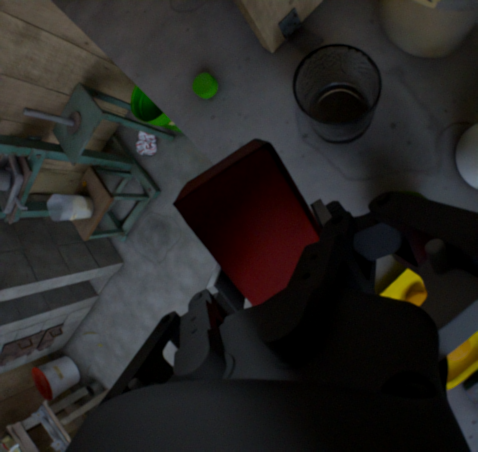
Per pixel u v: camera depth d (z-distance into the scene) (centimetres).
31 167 101.2
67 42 99.4
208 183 11.8
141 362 9.8
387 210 8.3
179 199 12.2
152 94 42.3
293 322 5.5
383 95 28.8
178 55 40.0
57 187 163.4
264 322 6.1
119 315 172.9
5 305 122.8
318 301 6.1
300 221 12.5
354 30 29.4
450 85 25.3
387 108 28.7
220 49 37.0
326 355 5.1
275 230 12.6
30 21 80.3
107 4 47.2
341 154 31.4
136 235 162.3
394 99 28.3
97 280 177.0
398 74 27.8
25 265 113.4
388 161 29.2
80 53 108.4
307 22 31.7
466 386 24.6
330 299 6.7
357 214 31.0
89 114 103.1
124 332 172.1
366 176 30.3
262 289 13.6
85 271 139.9
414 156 27.9
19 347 136.2
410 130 27.8
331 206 13.2
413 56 26.8
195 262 146.0
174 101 40.6
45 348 178.6
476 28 22.8
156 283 157.7
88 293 173.3
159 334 11.3
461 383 25.6
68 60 106.7
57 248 136.4
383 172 29.5
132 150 161.1
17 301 130.2
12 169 101.0
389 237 9.0
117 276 171.1
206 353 6.4
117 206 168.0
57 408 163.2
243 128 36.2
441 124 26.2
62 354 209.8
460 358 24.5
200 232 12.5
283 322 5.7
